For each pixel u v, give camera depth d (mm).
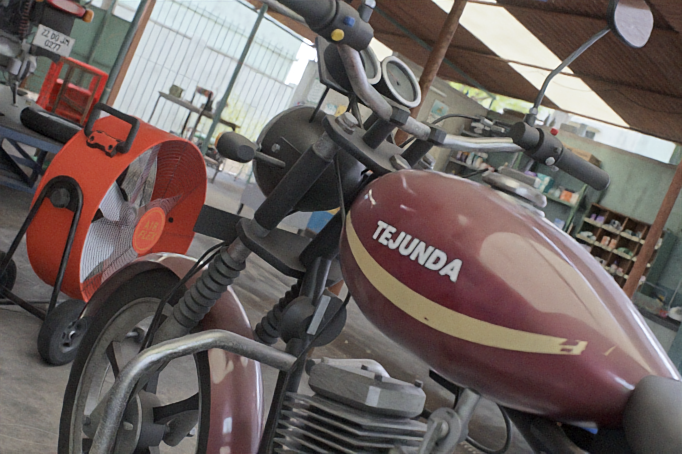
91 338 1508
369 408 898
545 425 738
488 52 7694
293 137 1114
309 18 814
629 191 7566
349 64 906
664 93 6121
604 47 5810
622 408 661
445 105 8746
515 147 1121
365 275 833
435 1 6795
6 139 5711
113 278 1516
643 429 602
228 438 1109
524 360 697
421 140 1058
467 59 8390
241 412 1128
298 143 1107
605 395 663
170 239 2796
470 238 757
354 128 1011
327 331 1120
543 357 688
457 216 781
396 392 915
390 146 1085
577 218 7935
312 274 1089
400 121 992
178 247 2696
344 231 904
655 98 6359
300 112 1154
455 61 8710
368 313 846
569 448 682
